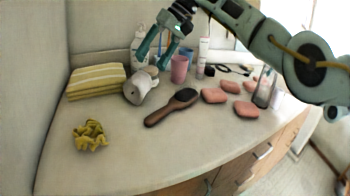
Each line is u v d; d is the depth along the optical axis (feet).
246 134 1.225
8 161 0.339
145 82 1.390
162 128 1.194
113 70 1.592
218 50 2.632
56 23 1.123
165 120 1.278
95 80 1.374
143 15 1.895
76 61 1.722
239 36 0.749
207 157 0.999
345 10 2.035
